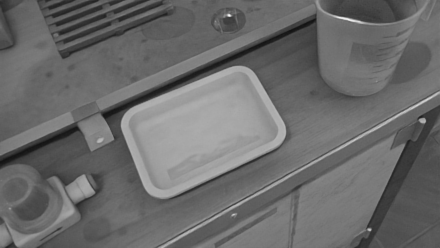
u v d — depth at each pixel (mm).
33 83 491
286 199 587
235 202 434
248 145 460
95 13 524
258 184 443
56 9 525
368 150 616
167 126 468
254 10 551
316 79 506
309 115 483
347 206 771
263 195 447
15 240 390
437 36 541
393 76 511
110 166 448
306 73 509
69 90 488
